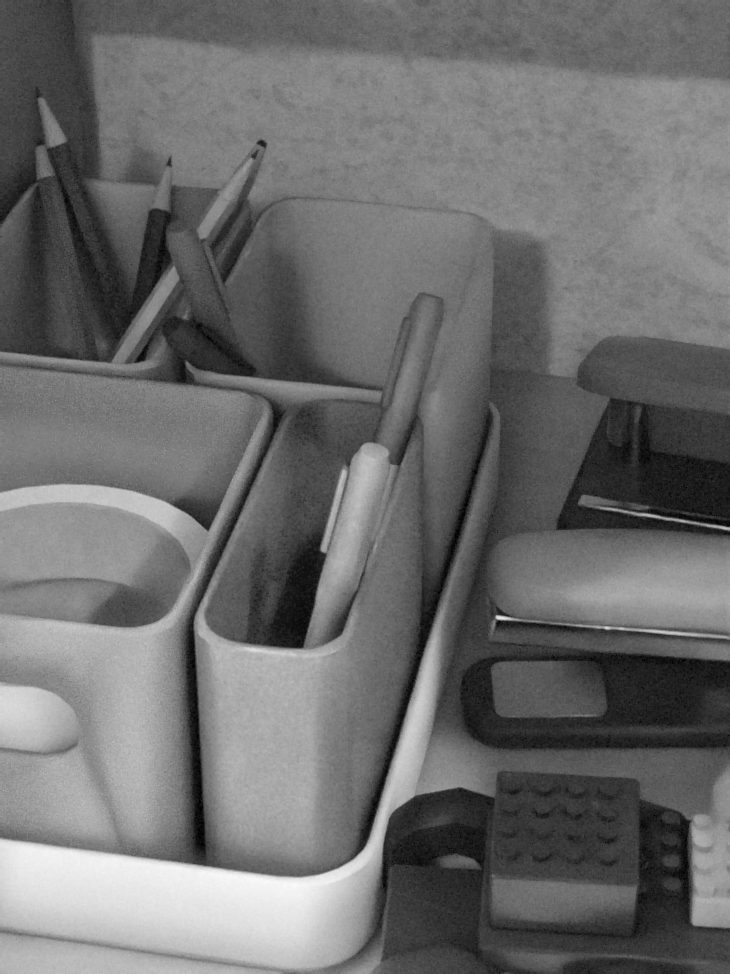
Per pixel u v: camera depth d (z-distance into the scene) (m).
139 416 0.677
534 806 0.581
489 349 0.770
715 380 0.732
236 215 0.766
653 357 0.751
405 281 0.776
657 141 0.842
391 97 0.853
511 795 0.587
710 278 0.868
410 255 0.770
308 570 0.691
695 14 0.813
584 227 0.866
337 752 0.585
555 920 0.569
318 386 0.669
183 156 0.883
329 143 0.868
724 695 0.705
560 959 0.568
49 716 0.605
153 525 0.660
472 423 0.747
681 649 0.687
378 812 0.621
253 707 0.576
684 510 0.773
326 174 0.876
